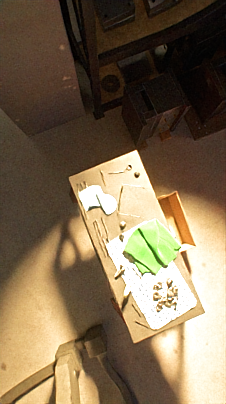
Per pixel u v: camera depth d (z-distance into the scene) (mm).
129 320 962
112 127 1635
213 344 1531
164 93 1242
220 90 1188
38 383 1517
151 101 1238
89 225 990
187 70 1560
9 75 1008
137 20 1086
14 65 967
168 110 1236
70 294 1556
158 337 1535
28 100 1231
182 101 1238
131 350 1530
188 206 1595
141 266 966
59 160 1620
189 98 1492
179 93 1242
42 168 1616
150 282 969
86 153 1623
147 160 1618
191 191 1602
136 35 1081
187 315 963
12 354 1530
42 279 1564
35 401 1511
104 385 1515
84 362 1525
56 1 799
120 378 1460
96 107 1487
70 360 1348
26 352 1530
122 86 1552
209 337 1534
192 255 1572
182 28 1087
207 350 1529
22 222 1590
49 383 1517
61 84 1212
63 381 1238
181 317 962
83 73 1664
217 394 1512
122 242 980
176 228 1581
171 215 1587
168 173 1612
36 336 1538
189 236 1392
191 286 971
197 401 1509
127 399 1460
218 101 1223
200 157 1619
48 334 1538
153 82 1246
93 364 1524
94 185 1002
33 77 1079
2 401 1479
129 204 996
